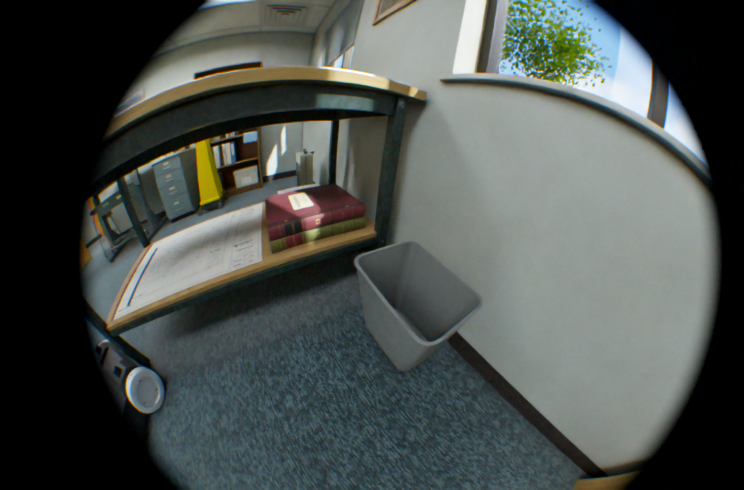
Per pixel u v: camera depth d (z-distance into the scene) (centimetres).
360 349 67.2
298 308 75.7
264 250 56.0
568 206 27.2
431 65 37.4
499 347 52.9
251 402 36.6
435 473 30.0
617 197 16.7
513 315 46.5
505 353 51.0
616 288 20.0
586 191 22.5
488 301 53.5
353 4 41.1
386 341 58.6
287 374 50.8
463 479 27.2
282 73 19.5
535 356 41.1
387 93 40.1
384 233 76.0
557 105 19.4
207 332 48.4
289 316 71.1
